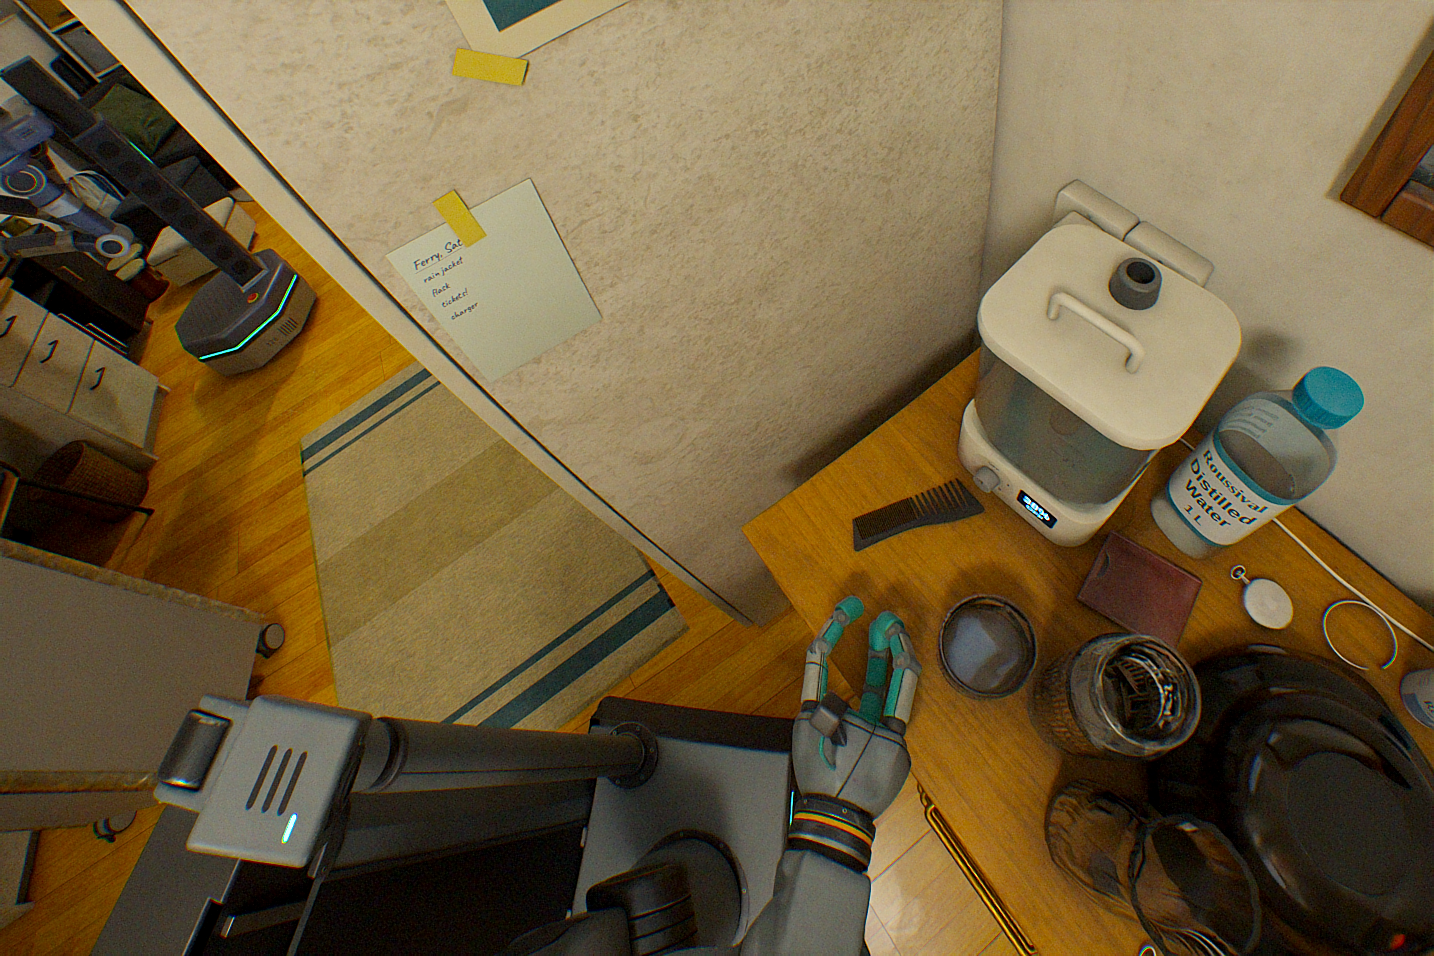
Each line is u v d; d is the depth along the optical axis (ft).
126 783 3.036
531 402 1.617
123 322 7.478
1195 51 1.376
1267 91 1.266
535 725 3.931
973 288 2.831
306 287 7.518
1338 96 1.132
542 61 1.129
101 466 5.534
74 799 2.954
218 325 6.562
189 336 6.533
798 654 4.048
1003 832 1.334
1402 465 1.377
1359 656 1.398
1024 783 1.398
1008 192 2.360
